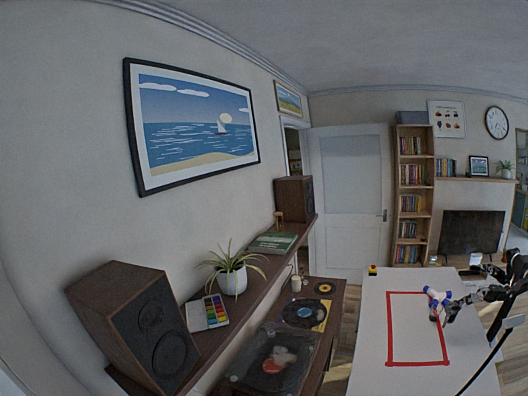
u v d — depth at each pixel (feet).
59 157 1.196
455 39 1.967
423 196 6.750
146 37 1.715
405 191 7.057
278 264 3.103
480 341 1.979
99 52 1.297
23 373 0.244
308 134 7.874
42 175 1.077
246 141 3.674
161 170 2.137
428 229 6.388
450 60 2.938
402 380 2.145
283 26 2.682
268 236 3.914
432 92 5.427
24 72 0.723
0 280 0.546
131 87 1.685
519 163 7.691
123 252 1.768
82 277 1.374
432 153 5.633
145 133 1.917
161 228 2.191
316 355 3.196
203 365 1.522
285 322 4.159
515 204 8.034
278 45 3.419
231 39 2.931
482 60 2.224
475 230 5.434
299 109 6.613
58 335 1.057
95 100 1.404
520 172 7.799
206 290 2.667
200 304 2.372
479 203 5.593
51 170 1.144
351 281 8.709
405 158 6.712
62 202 1.248
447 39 2.095
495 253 5.278
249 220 3.865
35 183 1.027
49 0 0.561
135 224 1.900
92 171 1.482
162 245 2.198
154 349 1.154
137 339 1.047
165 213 2.241
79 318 1.186
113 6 1.211
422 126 5.578
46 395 0.284
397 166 6.482
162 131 2.108
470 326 2.422
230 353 3.276
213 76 2.839
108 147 1.601
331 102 7.386
